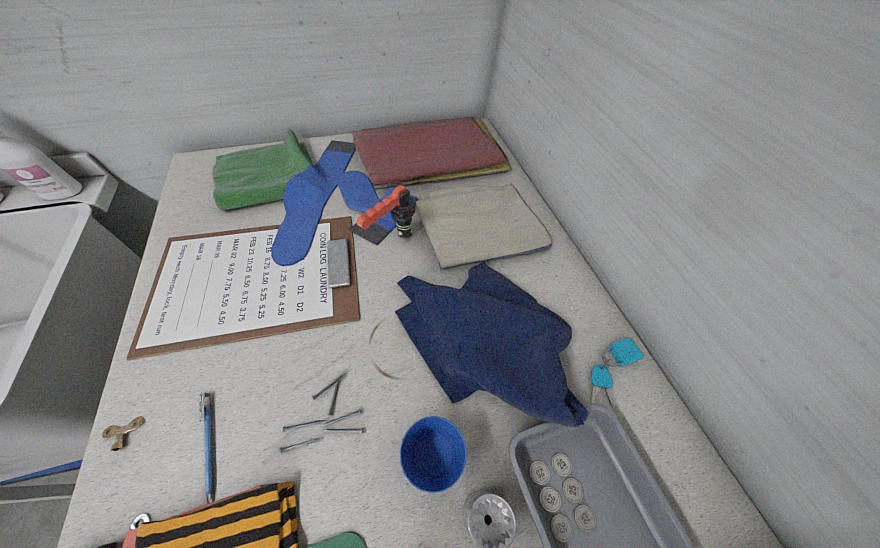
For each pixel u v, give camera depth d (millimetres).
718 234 327
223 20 521
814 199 252
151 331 424
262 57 578
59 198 611
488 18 629
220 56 559
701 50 306
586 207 513
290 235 527
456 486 344
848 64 220
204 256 498
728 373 348
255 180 597
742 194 299
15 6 447
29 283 713
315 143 690
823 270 256
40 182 577
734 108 290
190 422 368
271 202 580
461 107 774
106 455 345
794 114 252
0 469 551
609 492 344
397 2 566
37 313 477
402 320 450
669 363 422
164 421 367
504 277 486
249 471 343
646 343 453
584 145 486
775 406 311
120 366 400
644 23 354
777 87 259
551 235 565
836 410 267
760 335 310
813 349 273
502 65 669
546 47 522
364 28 585
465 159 631
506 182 644
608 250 486
